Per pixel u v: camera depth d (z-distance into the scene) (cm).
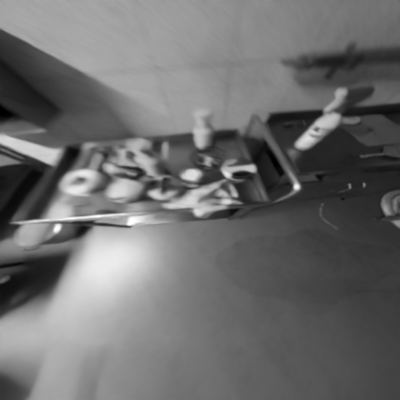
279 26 36.4
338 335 81.6
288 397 70.3
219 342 82.1
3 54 37.8
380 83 53.5
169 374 76.2
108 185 57.4
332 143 56.6
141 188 47.4
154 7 31.9
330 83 52.1
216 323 86.8
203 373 75.9
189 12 33.0
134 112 58.0
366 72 49.2
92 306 94.2
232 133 69.5
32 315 93.0
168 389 73.4
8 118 53.6
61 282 102.9
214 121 65.8
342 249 106.8
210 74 46.2
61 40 36.0
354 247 107.2
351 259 102.8
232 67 44.7
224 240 114.4
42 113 47.6
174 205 50.2
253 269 102.0
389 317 84.8
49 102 50.5
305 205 128.6
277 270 101.0
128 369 77.9
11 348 84.6
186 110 58.9
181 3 31.6
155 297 95.4
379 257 102.7
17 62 39.6
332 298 91.0
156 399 71.8
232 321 86.9
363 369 74.2
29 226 113.5
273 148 45.3
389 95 59.0
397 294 90.6
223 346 81.2
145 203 52.4
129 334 85.8
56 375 77.8
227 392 72.0
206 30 36.1
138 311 91.7
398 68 48.7
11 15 31.5
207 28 35.8
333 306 88.8
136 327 87.4
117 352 81.7
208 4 32.0
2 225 131.0
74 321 90.3
